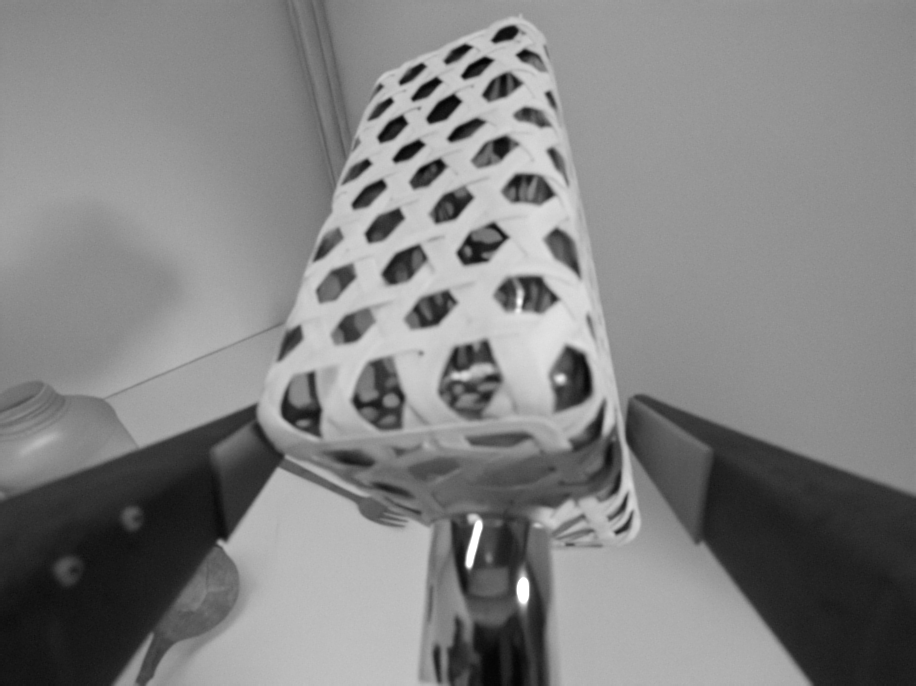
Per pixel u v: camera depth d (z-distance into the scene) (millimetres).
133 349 672
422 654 87
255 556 436
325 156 734
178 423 610
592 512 104
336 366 77
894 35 230
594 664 338
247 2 596
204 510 70
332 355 78
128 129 569
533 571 90
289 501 486
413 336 73
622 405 497
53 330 600
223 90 618
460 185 94
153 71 562
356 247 96
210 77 602
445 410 67
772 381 354
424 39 496
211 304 720
